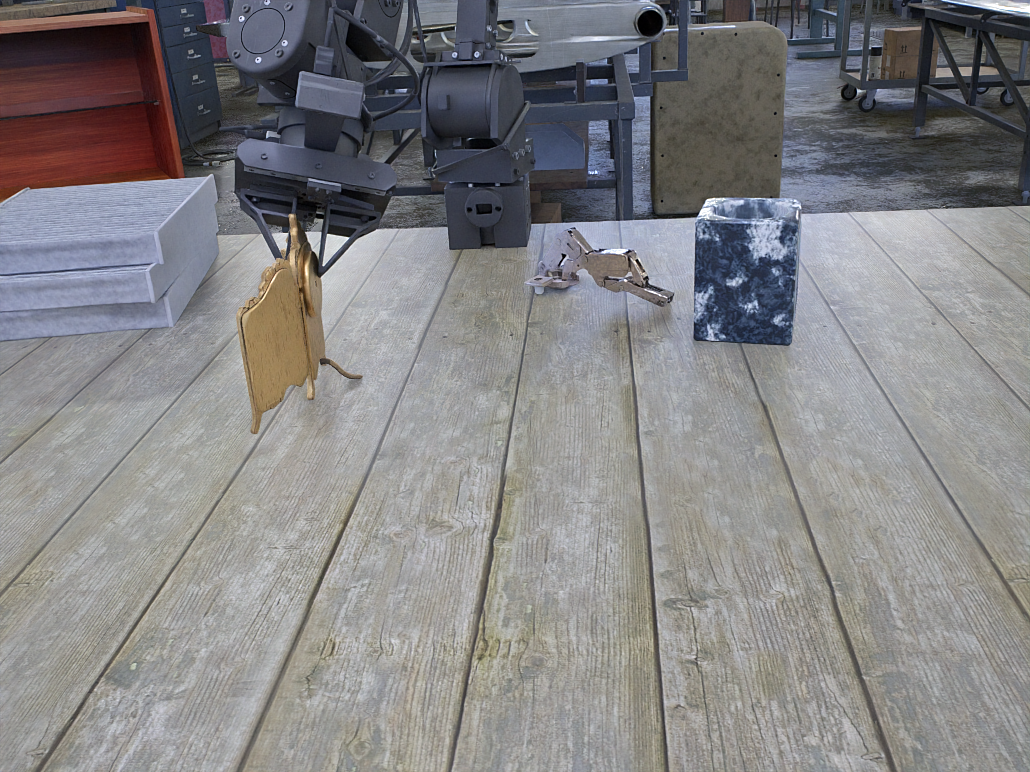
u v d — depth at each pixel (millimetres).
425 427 683
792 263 753
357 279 1001
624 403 700
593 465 621
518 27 2891
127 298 878
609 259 888
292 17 679
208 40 6400
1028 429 631
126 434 700
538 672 448
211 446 675
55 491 629
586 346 802
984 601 476
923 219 1084
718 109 3800
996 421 644
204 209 1051
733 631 466
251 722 429
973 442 620
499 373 762
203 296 979
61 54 2948
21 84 2925
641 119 6084
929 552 515
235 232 4121
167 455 667
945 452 610
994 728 402
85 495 622
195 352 840
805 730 406
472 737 413
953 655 443
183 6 6025
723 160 3875
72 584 533
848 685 429
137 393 766
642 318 854
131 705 443
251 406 685
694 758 396
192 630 490
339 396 739
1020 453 604
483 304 910
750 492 580
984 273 910
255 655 470
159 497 615
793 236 745
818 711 416
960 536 527
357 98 649
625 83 2702
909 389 695
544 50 2471
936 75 5932
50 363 835
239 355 827
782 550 524
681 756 397
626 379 738
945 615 468
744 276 767
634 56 9273
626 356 778
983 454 606
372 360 801
